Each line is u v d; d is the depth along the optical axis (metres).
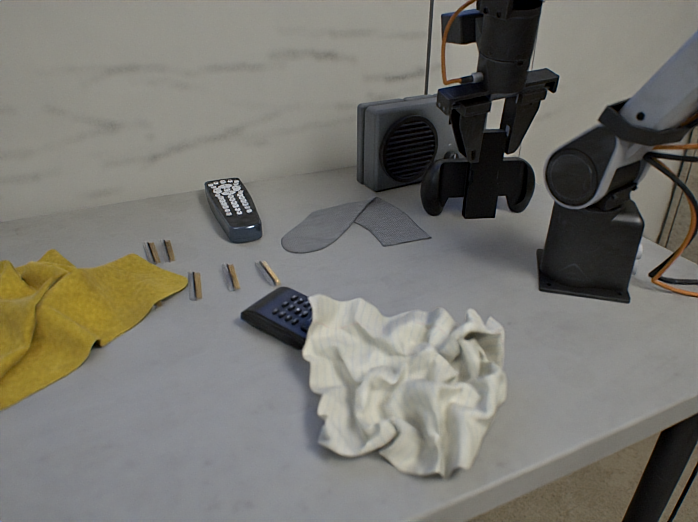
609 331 0.493
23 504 0.333
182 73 0.746
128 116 0.742
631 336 0.486
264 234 0.669
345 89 0.855
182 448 0.376
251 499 0.340
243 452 0.373
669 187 1.313
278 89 0.811
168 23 0.710
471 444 0.351
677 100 0.419
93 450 0.373
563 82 1.026
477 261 0.608
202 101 0.774
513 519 1.127
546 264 0.568
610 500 1.162
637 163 0.510
